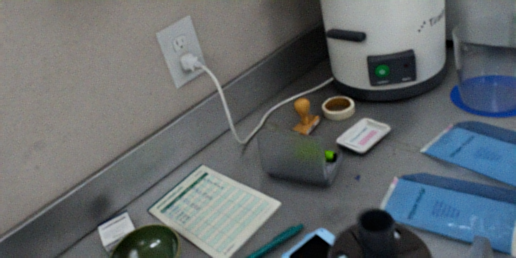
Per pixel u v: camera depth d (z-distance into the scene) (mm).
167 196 821
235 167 840
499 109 753
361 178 715
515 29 848
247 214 718
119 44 769
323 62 1089
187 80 872
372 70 823
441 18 810
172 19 822
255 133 917
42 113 716
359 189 696
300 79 1052
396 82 825
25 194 732
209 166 868
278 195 740
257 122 950
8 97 677
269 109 980
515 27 846
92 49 741
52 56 703
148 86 826
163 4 802
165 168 879
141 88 818
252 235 683
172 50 833
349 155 771
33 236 742
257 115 974
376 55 822
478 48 933
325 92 969
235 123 968
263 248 641
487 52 910
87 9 719
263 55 991
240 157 862
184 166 894
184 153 900
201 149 927
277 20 991
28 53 679
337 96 941
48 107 719
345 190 704
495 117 741
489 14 871
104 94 775
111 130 801
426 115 799
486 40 903
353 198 684
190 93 891
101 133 790
